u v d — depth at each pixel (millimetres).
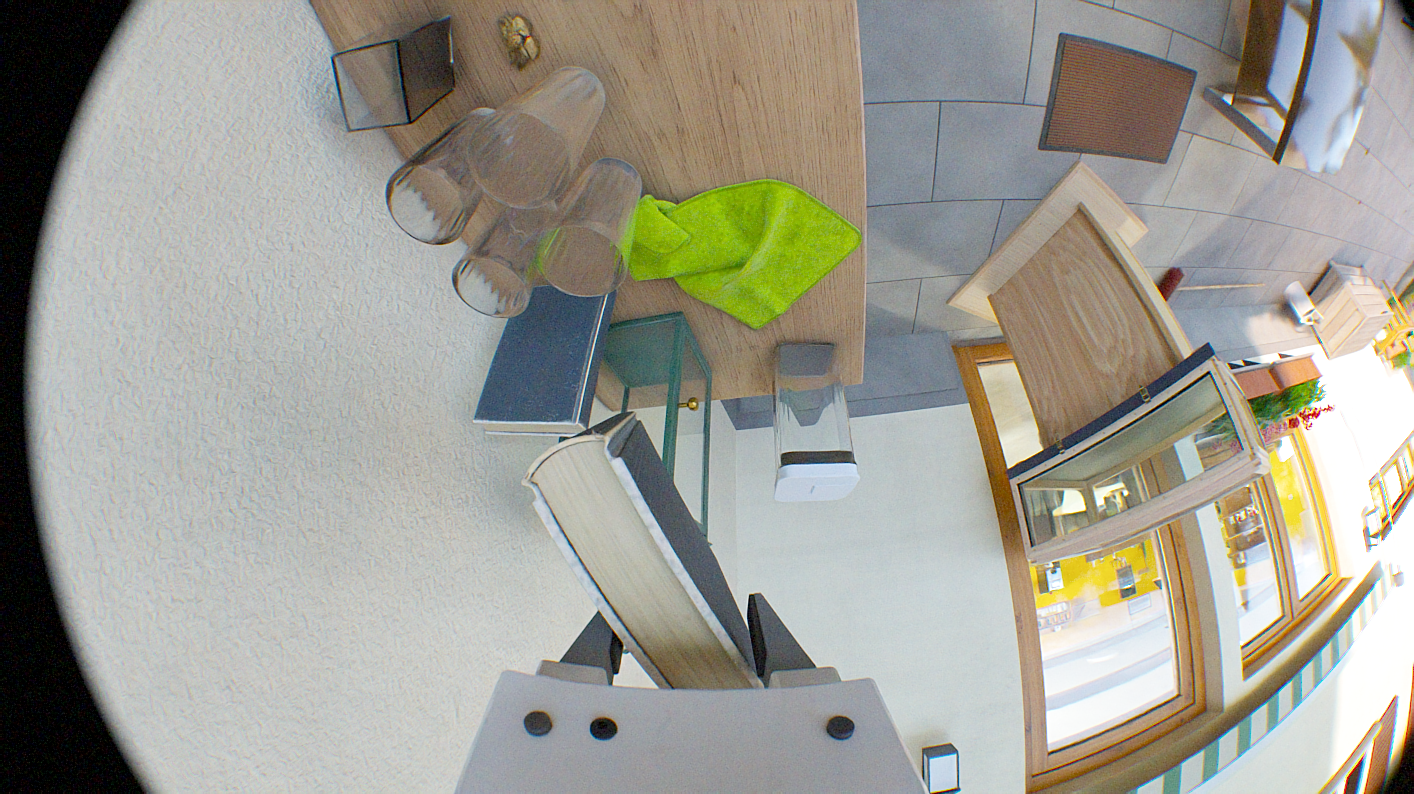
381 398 296
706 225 422
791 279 504
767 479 1795
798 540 1635
